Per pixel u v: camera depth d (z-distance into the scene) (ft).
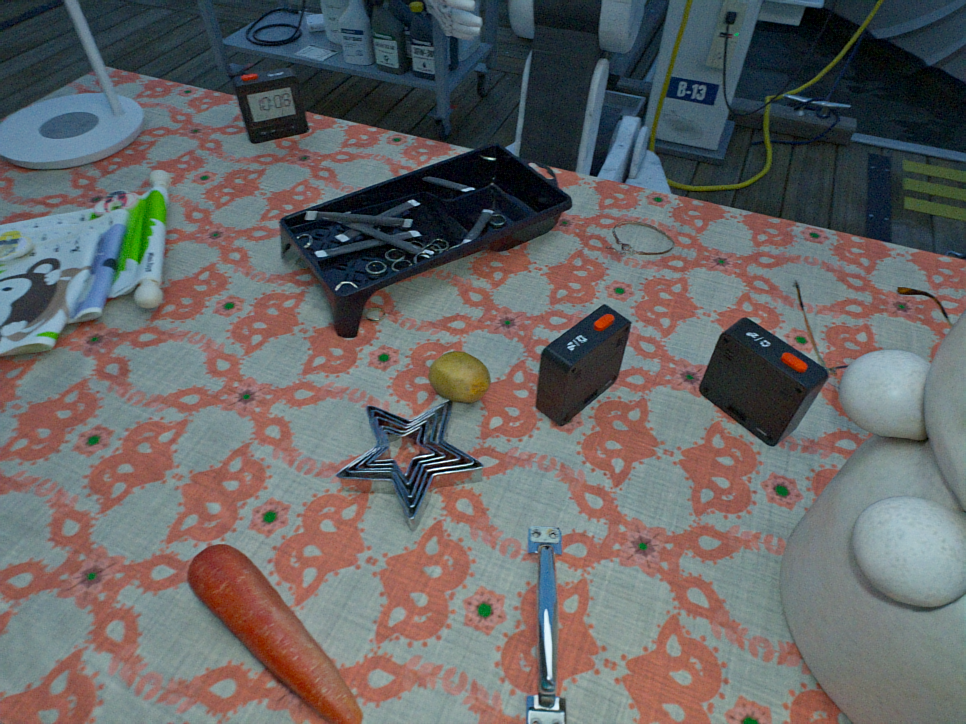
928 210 6.502
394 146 2.805
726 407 1.802
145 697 1.326
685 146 7.180
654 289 2.173
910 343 2.002
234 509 1.617
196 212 2.476
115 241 2.230
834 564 1.209
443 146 2.804
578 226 2.412
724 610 1.445
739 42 6.244
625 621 1.429
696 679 1.348
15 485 1.664
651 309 2.107
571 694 1.329
